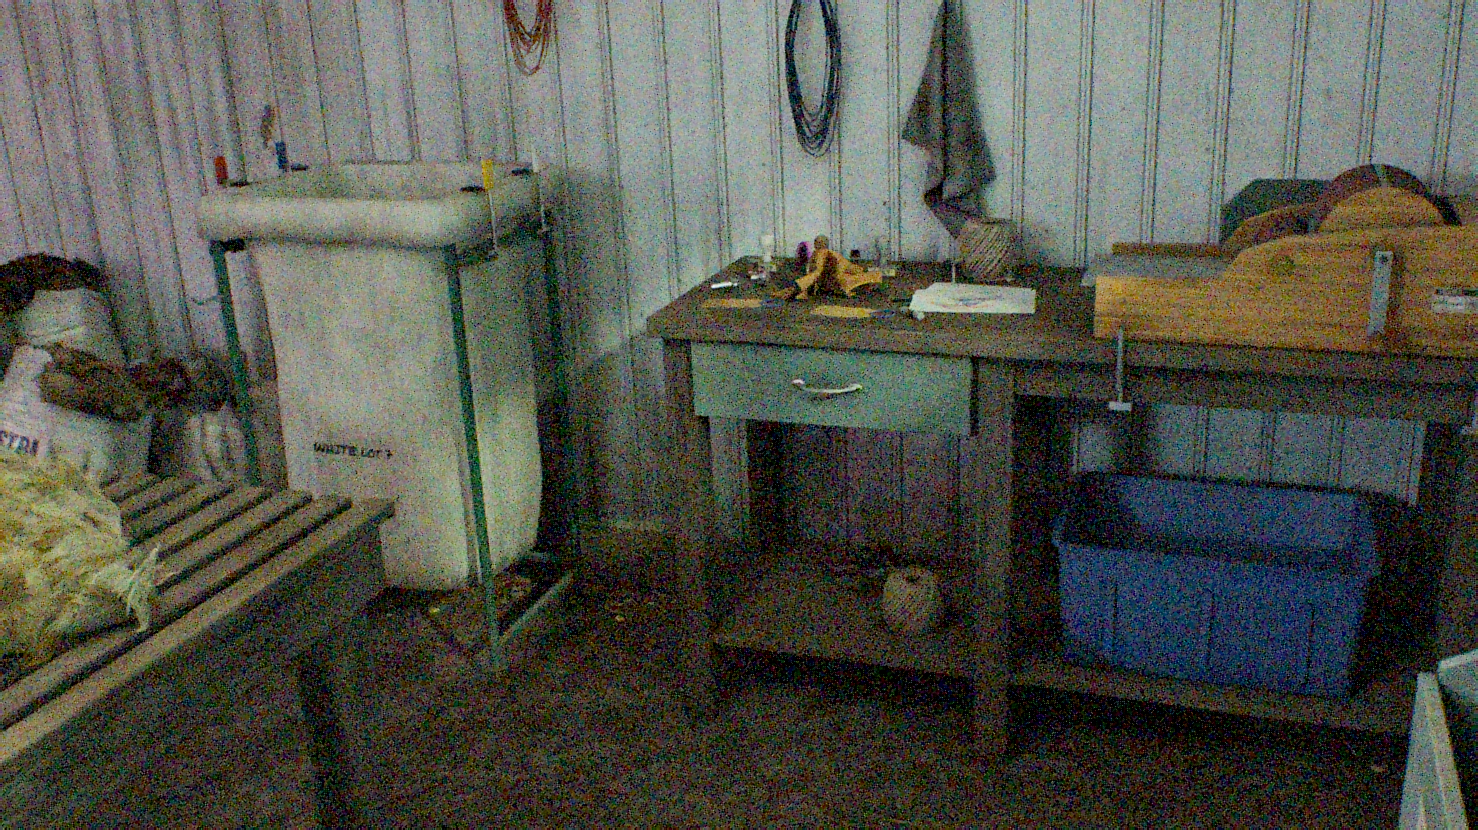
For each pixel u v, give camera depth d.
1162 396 2.176
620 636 2.998
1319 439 2.605
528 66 2.916
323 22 3.050
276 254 2.633
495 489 2.768
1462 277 1.958
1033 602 2.679
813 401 2.360
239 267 3.343
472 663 2.912
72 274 3.288
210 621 1.327
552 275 2.867
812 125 2.703
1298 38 2.398
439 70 2.991
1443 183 2.395
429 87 3.012
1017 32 2.555
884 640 2.562
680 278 2.952
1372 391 2.066
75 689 1.211
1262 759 2.455
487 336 2.713
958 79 2.570
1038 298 2.414
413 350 2.614
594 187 2.953
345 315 2.633
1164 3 2.458
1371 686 2.334
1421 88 2.362
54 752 1.170
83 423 2.784
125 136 3.335
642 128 2.873
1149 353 2.127
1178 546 2.633
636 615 3.088
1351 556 2.515
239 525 1.548
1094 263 2.291
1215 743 2.510
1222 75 2.459
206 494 1.642
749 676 2.812
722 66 2.772
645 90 2.844
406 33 2.989
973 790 2.407
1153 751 2.495
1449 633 2.135
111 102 3.316
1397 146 2.403
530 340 2.897
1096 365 2.196
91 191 3.425
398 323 2.595
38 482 1.430
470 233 2.516
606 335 3.057
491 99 2.970
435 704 2.760
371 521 1.561
